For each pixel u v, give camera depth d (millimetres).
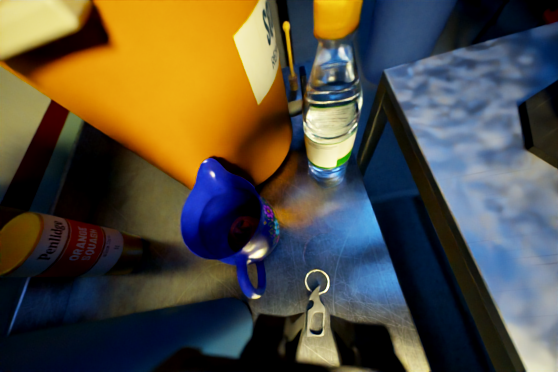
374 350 87
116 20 106
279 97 241
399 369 75
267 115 228
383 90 362
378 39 1149
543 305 193
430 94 310
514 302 199
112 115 156
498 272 210
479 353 765
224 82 163
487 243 222
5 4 80
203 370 64
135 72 129
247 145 232
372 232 261
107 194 403
